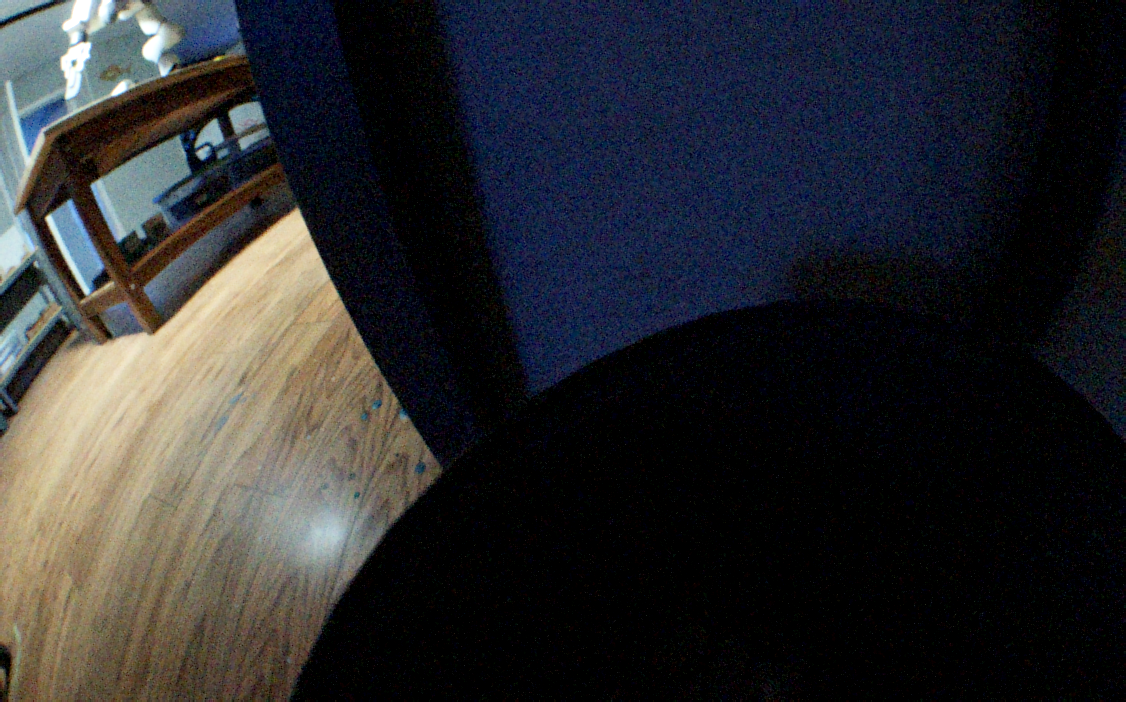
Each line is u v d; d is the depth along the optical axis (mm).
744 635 244
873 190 190
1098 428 52
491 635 105
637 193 214
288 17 105
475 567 91
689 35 149
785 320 119
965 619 103
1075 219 114
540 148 198
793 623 241
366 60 137
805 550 202
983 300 228
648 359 113
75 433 532
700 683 220
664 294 262
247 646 259
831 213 206
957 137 149
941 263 214
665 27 147
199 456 469
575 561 141
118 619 222
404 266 204
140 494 402
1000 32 85
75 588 220
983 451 102
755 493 176
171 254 932
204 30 2351
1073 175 98
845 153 178
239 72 1052
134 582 278
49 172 379
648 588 231
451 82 172
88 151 468
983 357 94
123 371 732
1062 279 150
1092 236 118
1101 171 78
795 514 185
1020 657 58
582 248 242
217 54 3458
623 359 107
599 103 179
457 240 241
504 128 191
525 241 240
